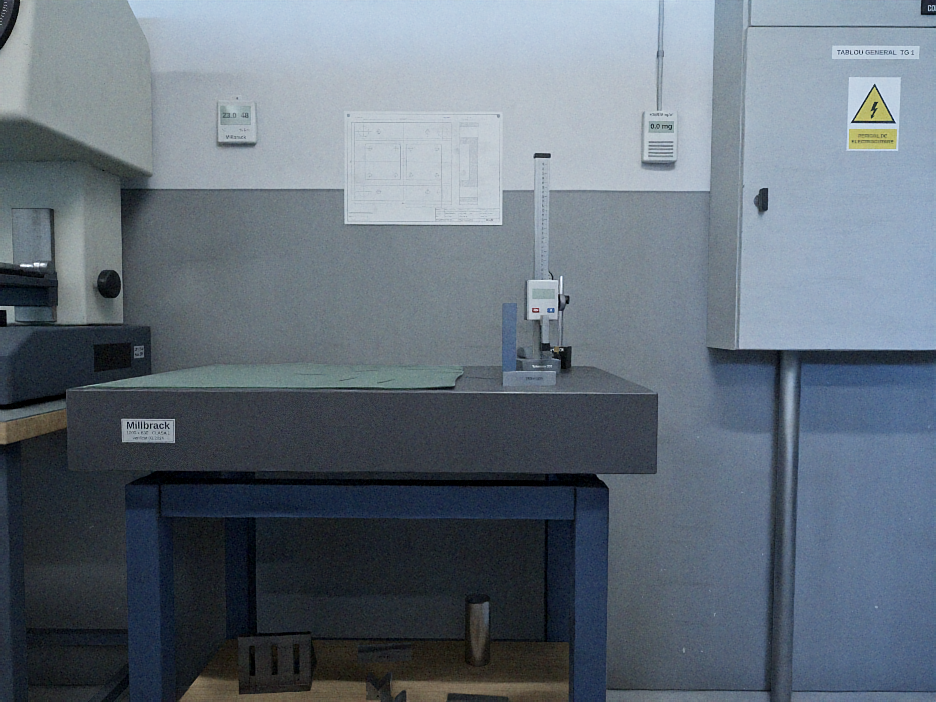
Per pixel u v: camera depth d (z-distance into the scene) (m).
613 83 1.792
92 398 1.147
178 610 1.872
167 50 1.794
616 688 1.877
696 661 1.871
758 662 1.870
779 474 1.777
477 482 1.234
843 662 1.869
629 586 1.861
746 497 1.847
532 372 1.236
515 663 1.586
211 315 1.829
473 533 1.856
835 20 1.568
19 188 1.572
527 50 1.789
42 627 1.877
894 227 1.590
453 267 1.819
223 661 1.588
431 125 1.797
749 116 1.578
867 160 1.582
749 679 1.873
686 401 1.834
